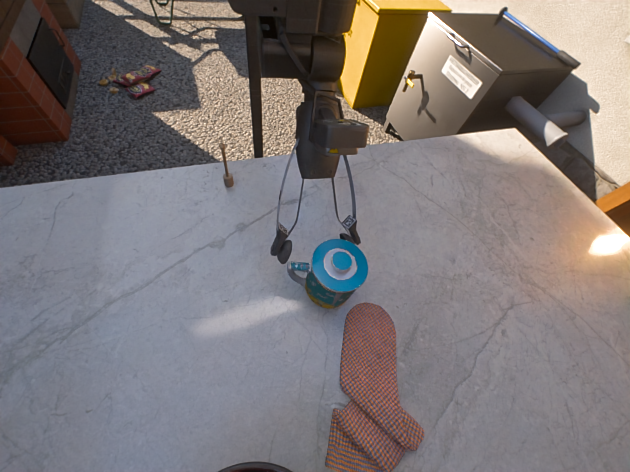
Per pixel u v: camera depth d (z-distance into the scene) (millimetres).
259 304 434
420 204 599
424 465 349
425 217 580
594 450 382
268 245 495
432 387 400
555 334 471
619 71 1143
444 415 382
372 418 356
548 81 1255
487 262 537
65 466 307
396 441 349
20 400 333
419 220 574
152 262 449
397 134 1959
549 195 672
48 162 1431
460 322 461
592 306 512
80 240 454
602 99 1211
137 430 332
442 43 1332
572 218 637
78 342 374
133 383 357
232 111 1861
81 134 1569
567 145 1363
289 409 363
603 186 1268
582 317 496
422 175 653
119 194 514
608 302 521
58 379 349
